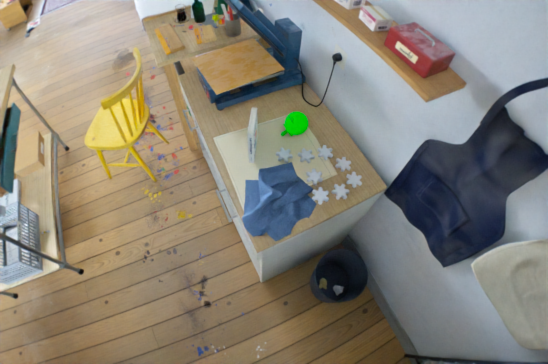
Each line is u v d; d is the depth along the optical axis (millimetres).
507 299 642
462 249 787
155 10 1618
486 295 754
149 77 2547
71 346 1330
